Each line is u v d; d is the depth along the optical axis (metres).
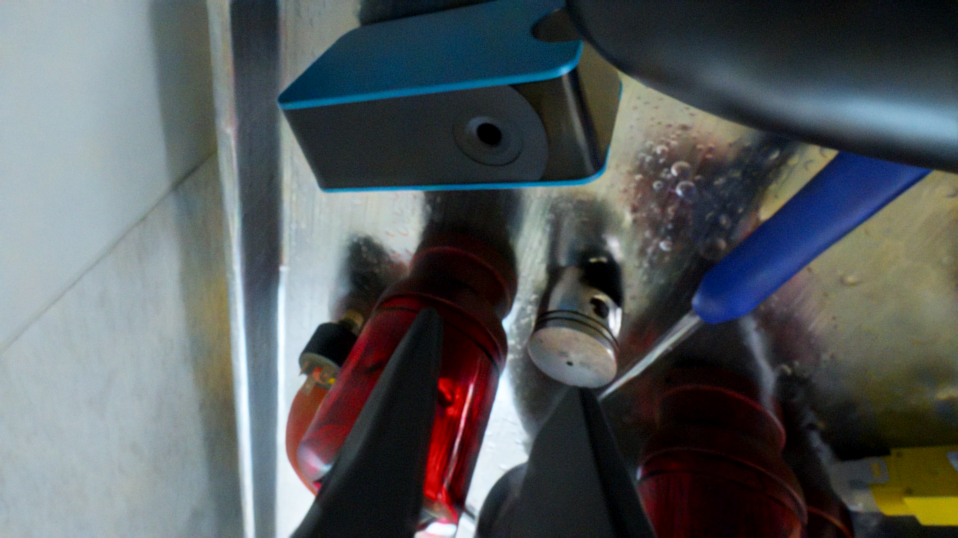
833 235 0.210
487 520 0.386
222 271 0.477
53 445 0.345
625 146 0.260
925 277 0.239
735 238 0.262
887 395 0.273
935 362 0.256
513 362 0.361
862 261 0.246
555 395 0.362
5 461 0.311
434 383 0.072
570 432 0.080
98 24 0.276
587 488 0.072
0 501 0.318
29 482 0.335
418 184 0.221
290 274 0.403
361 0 0.274
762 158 0.240
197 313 0.460
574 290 0.292
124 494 0.444
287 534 0.647
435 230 0.330
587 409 0.081
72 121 0.280
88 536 0.414
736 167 0.246
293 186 0.357
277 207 0.366
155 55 0.320
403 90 0.202
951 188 0.219
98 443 0.389
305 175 0.348
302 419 0.374
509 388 0.375
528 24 0.214
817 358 0.277
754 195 0.249
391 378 0.070
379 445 0.060
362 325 0.401
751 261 0.233
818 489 0.318
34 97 0.256
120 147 0.317
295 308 0.422
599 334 0.275
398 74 0.214
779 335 0.279
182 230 0.401
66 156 0.283
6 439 0.307
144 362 0.410
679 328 0.275
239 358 0.402
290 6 0.291
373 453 0.058
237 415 0.447
